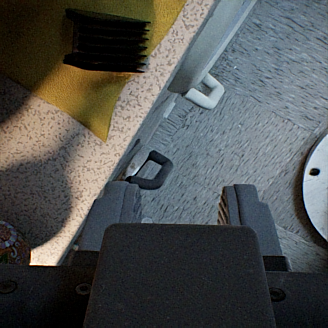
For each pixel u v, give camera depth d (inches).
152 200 60.64
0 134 19.77
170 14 16.46
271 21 49.54
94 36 16.28
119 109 18.24
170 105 50.98
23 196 20.73
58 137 19.25
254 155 55.50
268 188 56.70
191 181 58.48
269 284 4.76
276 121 53.43
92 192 19.91
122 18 16.49
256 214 6.15
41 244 21.53
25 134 19.52
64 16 17.28
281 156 54.86
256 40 50.57
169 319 3.32
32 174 20.19
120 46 16.58
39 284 4.75
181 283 3.61
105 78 17.84
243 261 3.82
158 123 53.45
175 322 3.29
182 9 16.35
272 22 49.56
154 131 55.30
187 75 29.41
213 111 54.51
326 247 58.06
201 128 55.59
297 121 52.94
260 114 53.51
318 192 53.63
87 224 5.99
